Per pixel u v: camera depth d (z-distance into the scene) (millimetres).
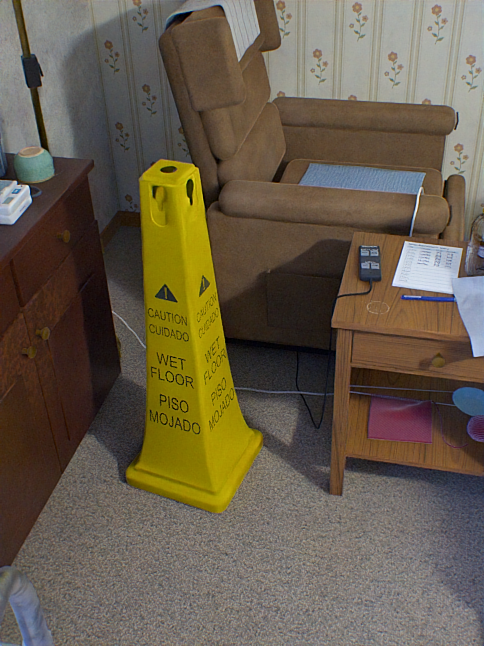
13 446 1864
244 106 2422
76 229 2076
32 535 2106
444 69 2761
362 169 2755
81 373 2203
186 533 2096
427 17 2675
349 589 1943
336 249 2300
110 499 2199
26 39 2111
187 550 2051
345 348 1879
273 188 2273
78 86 2918
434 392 2266
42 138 2271
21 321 1842
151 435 2151
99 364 2323
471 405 2206
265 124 2612
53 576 2000
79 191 2067
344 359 1899
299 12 2763
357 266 2008
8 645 1020
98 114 3117
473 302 1861
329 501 2169
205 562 2020
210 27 2119
